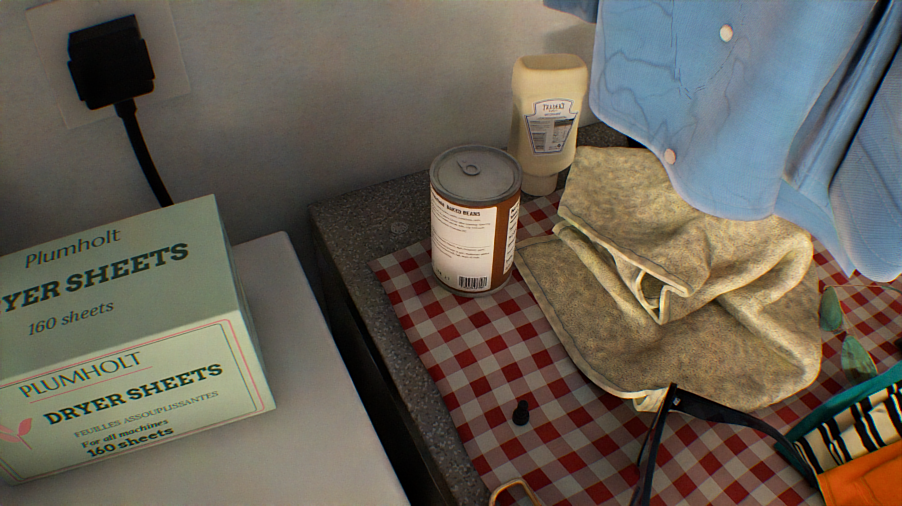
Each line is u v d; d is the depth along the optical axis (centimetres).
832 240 35.2
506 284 57.8
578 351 51.9
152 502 36.3
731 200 36.6
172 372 35.2
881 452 43.7
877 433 44.9
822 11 26.0
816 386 49.8
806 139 33.1
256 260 51.3
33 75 44.7
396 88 62.9
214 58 52.0
